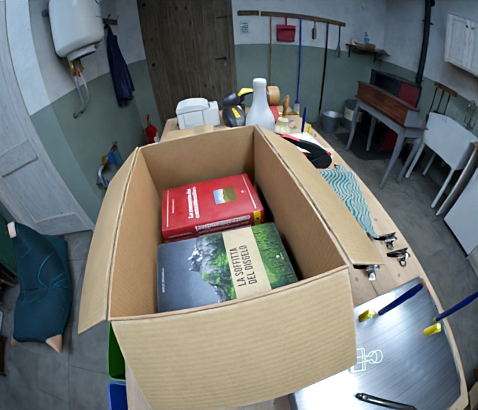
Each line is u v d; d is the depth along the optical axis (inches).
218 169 20.79
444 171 65.83
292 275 12.64
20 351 26.82
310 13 66.87
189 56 77.95
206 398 6.44
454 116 51.50
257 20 69.21
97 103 51.62
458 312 31.81
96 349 35.19
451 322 30.80
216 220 16.54
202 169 20.31
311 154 24.45
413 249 50.38
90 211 54.58
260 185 20.91
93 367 31.52
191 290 12.24
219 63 83.17
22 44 15.87
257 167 20.51
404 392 5.97
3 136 29.65
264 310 7.46
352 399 6.77
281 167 13.98
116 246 9.50
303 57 84.96
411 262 14.98
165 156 18.18
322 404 6.96
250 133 18.72
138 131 90.98
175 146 17.76
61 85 32.16
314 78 94.05
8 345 25.98
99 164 53.92
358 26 70.37
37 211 51.80
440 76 50.47
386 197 67.24
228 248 14.39
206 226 16.54
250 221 17.36
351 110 98.62
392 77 62.45
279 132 31.98
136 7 53.50
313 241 11.31
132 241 11.78
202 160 19.57
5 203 41.25
